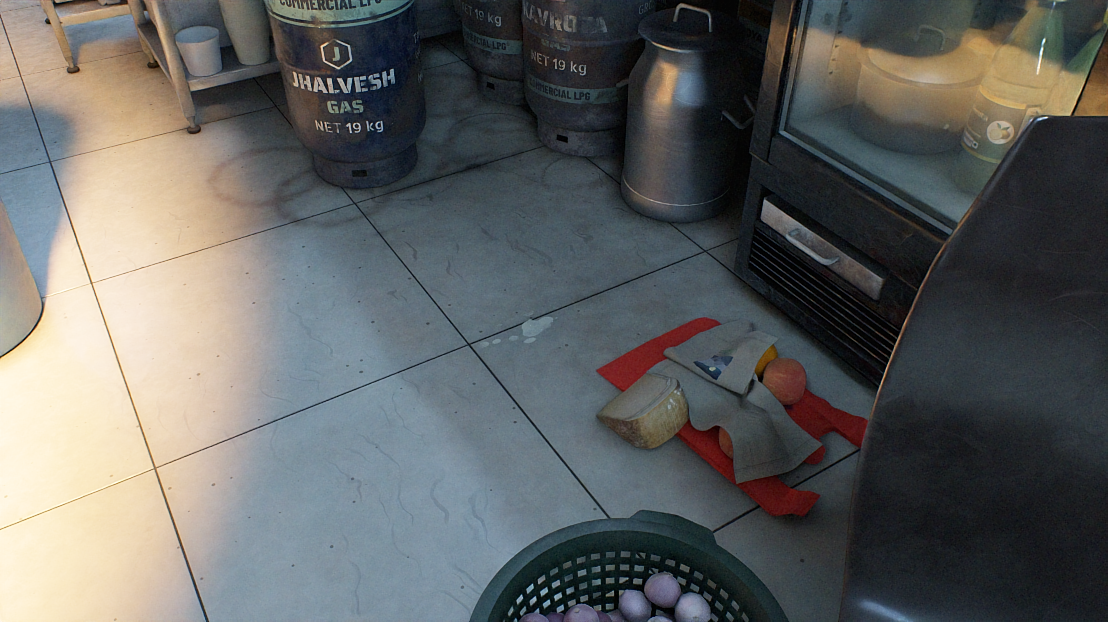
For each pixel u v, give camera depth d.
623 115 2.201
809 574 1.324
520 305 1.814
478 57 2.430
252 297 1.833
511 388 1.627
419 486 1.451
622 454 1.505
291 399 1.605
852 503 0.782
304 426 1.554
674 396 1.498
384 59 1.950
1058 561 0.756
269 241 1.988
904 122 1.462
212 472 1.473
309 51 1.905
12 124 2.413
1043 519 0.743
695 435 1.519
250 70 2.375
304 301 1.823
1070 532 0.740
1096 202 0.614
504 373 1.658
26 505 1.420
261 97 2.542
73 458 1.496
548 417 1.571
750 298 1.833
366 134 2.032
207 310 1.800
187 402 1.598
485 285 1.865
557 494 1.439
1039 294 0.644
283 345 1.718
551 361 1.684
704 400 1.566
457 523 1.394
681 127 1.889
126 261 1.929
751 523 1.395
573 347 1.715
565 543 1.144
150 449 1.512
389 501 1.427
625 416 1.502
